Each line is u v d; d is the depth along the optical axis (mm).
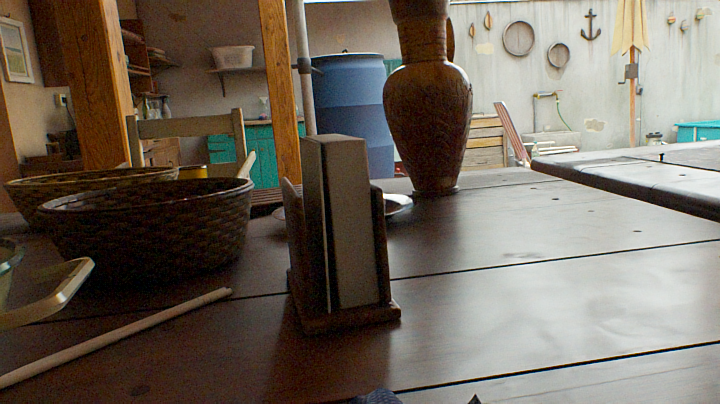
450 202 830
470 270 494
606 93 6836
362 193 383
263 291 473
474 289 442
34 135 3459
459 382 300
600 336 342
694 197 687
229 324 405
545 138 6323
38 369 342
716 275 435
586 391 280
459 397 283
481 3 6373
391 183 1072
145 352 366
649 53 6845
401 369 318
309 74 3396
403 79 835
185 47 5898
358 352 344
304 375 319
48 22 3581
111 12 1883
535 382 292
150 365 346
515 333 355
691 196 692
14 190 814
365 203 385
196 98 6005
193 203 501
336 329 377
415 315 397
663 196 744
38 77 3582
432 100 825
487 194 876
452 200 845
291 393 299
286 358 342
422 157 862
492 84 6561
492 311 394
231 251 563
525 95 6656
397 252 567
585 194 817
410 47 853
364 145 378
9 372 350
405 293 444
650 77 6903
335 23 6126
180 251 510
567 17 6582
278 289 475
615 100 6873
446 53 877
